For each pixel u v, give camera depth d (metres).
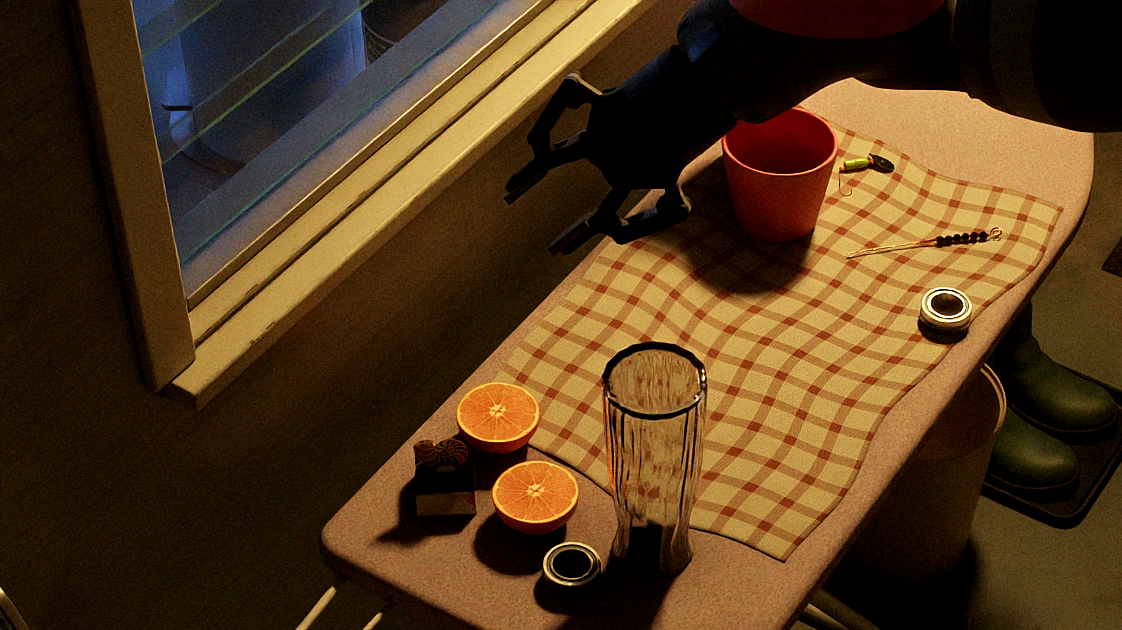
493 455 1.846
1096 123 1.302
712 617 1.710
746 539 1.768
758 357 1.925
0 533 1.515
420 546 1.772
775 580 1.736
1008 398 3.064
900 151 2.136
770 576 1.739
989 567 2.874
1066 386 3.038
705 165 2.126
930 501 2.719
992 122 2.168
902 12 1.426
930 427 1.866
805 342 1.937
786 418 1.868
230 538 1.785
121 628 1.696
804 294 1.984
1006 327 1.962
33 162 1.394
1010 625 2.800
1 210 1.385
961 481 2.708
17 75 1.348
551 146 1.561
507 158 1.935
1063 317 3.229
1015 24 1.287
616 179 1.550
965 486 2.723
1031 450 2.953
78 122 1.417
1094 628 2.791
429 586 1.741
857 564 2.866
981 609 2.821
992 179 2.101
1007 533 2.917
